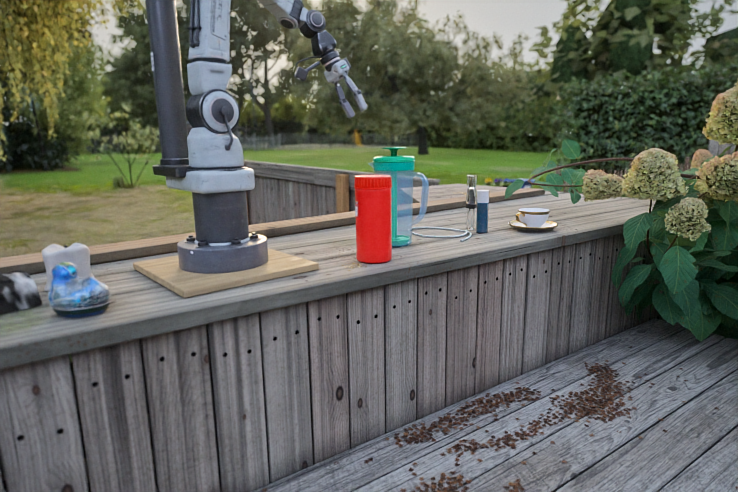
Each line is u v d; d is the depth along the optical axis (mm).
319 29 1089
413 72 26899
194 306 766
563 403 1171
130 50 38060
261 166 4545
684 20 29535
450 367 1157
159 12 910
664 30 33690
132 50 38253
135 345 741
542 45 34164
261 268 935
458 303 1137
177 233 6974
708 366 1351
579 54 33716
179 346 780
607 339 1539
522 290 1271
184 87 43722
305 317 906
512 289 1247
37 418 683
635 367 1350
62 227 7455
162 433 787
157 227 7461
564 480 910
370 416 1039
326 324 935
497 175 16221
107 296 735
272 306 833
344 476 924
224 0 895
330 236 1332
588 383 1264
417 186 2942
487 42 31172
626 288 1337
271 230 1327
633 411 1133
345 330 963
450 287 1113
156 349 760
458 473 929
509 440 1024
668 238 1327
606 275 1499
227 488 869
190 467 824
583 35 32946
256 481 901
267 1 1012
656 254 1294
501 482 904
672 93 9578
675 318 1320
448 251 1123
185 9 40209
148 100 38249
